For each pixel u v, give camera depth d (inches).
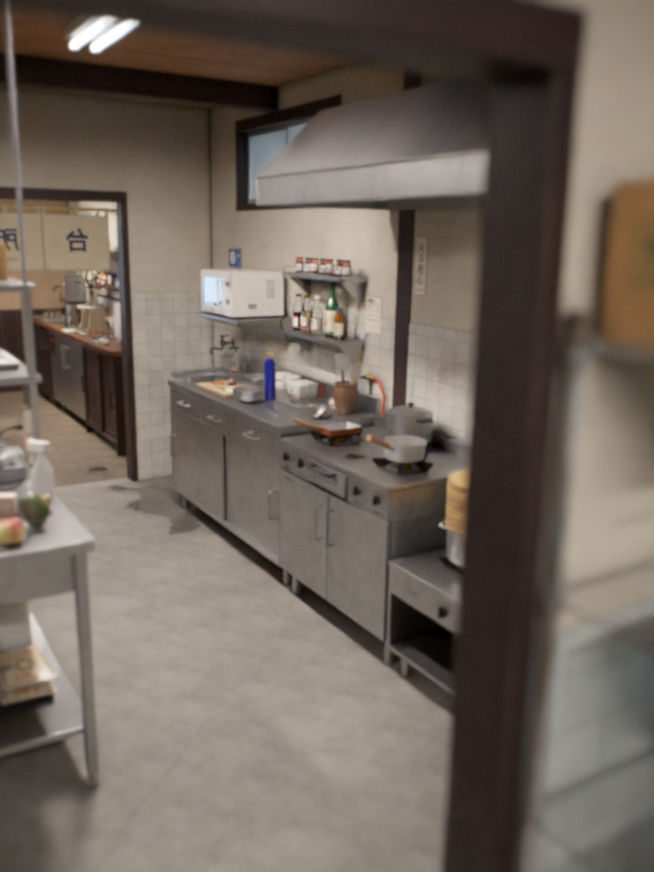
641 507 49.39
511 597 45.29
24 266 108.21
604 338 42.01
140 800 101.48
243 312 188.18
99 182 210.10
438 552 130.86
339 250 173.21
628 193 39.80
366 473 132.18
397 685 128.54
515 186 41.66
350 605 138.88
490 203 43.34
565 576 47.04
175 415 203.65
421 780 106.09
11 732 101.68
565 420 42.66
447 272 144.01
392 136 113.28
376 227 160.83
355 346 168.83
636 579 47.51
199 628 146.09
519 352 42.70
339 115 135.25
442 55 36.45
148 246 220.24
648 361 46.82
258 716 119.63
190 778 105.74
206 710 120.92
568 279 42.09
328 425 153.67
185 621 148.65
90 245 214.50
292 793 103.21
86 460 252.87
